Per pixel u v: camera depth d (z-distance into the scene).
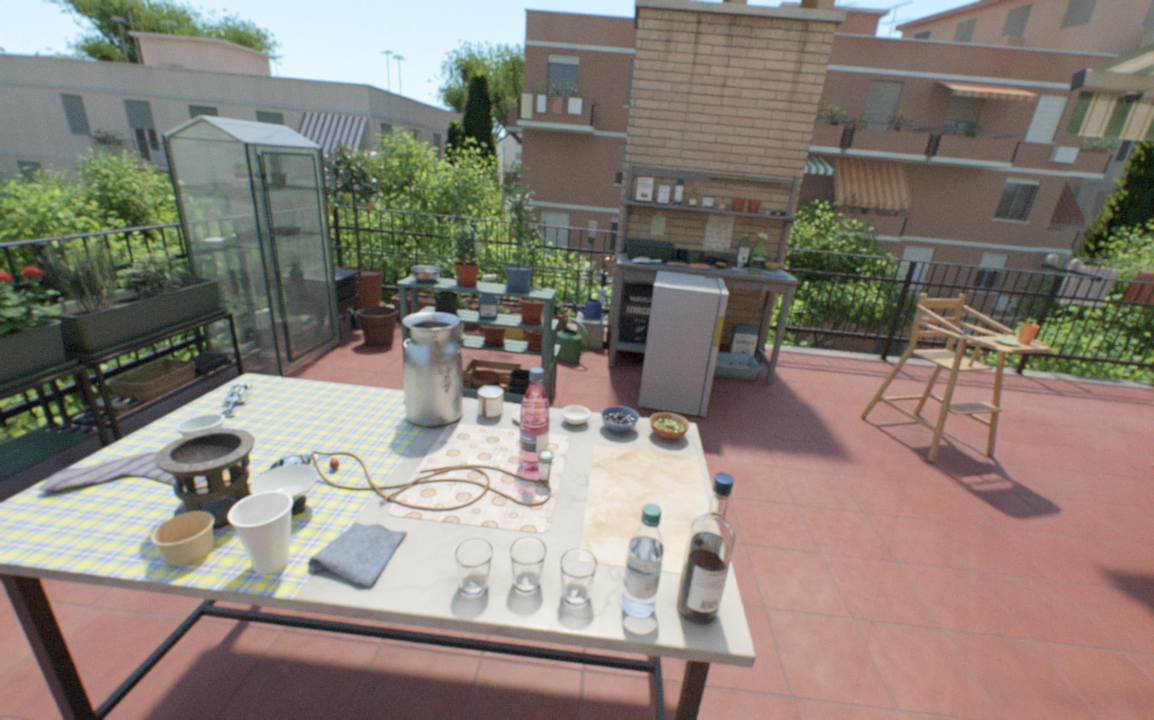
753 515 2.330
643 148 3.783
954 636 1.782
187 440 0.991
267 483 1.029
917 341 4.606
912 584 2.003
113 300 2.526
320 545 0.955
